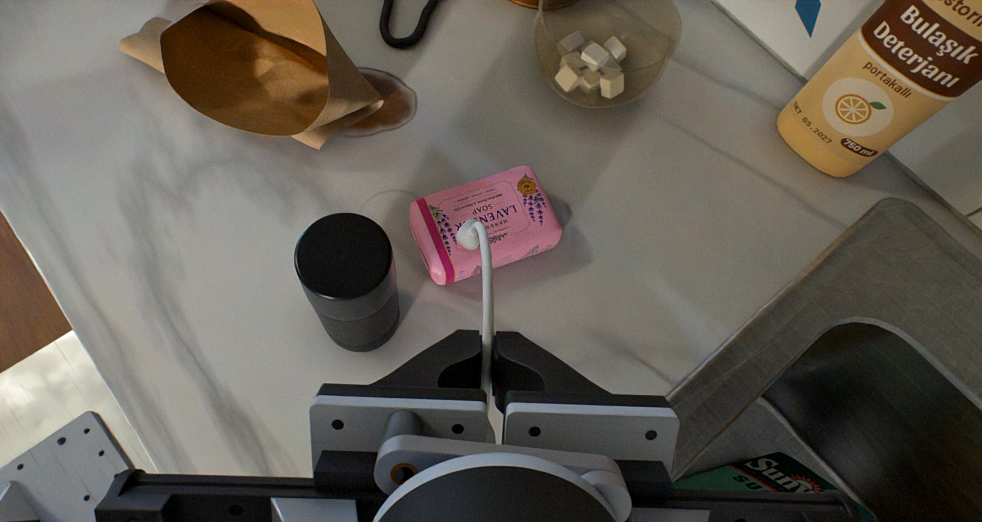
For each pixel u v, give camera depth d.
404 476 0.123
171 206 0.380
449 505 0.102
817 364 0.479
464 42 0.466
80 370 0.732
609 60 0.454
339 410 0.135
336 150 0.412
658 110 0.462
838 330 0.425
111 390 0.332
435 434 0.138
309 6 0.376
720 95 0.477
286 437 0.333
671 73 0.480
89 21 0.430
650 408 0.142
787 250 0.425
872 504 0.524
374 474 0.120
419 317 0.371
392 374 0.171
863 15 0.426
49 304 1.217
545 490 0.105
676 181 0.437
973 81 0.350
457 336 0.204
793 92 0.488
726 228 0.426
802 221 0.436
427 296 0.377
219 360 0.345
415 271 0.383
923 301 0.418
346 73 0.381
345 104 0.381
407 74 0.447
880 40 0.365
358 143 0.417
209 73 0.404
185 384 0.338
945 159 0.437
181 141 0.400
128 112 0.404
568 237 0.407
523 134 0.437
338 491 0.133
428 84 0.445
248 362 0.347
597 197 0.423
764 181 0.447
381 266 0.275
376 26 0.462
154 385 0.335
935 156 0.442
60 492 0.669
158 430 0.326
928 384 0.413
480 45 0.467
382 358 0.358
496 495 0.102
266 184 0.395
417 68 0.450
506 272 0.391
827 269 0.417
